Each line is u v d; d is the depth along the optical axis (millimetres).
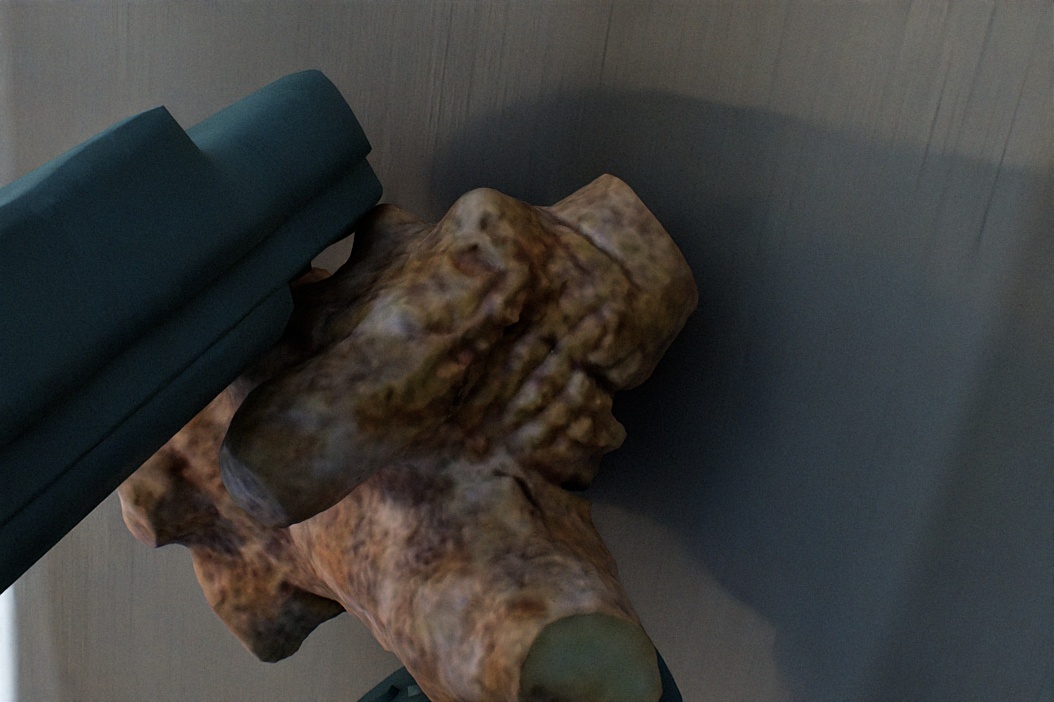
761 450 159
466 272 136
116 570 201
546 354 138
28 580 208
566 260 139
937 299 146
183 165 123
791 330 153
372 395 131
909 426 152
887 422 152
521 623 127
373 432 131
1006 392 147
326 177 137
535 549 132
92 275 111
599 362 138
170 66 169
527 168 157
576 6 148
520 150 156
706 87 146
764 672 169
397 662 189
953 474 152
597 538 139
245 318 124
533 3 150
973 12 135
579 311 138
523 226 138
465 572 133
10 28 175
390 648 141
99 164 116
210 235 122
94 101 174
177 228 120
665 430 162
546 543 133
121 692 210
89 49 172
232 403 148
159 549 197
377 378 131
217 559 155
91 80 173
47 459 103
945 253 144
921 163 141
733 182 149
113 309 112
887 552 158
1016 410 147
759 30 142
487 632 130
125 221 116
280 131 136
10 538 99
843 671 165
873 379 151
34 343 105
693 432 161
